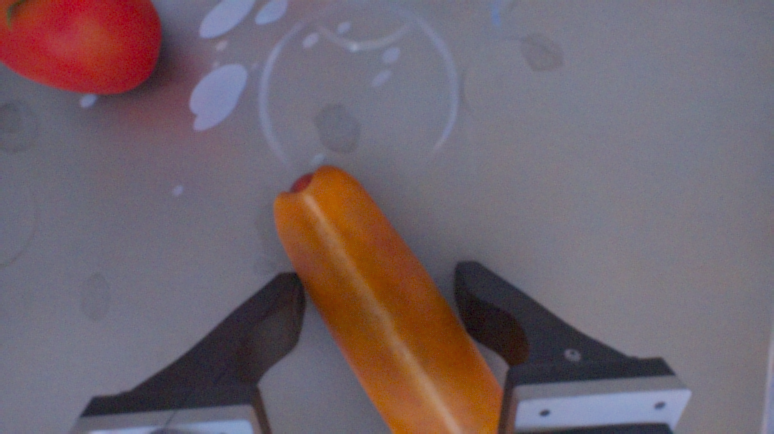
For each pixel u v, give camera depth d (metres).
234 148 0.198
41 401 0.190
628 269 0.181
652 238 0.181
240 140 0.198
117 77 0.176
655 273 0.180
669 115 0.187
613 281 0.180
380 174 0.192
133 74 0.180
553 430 0.105
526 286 0.182
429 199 0.189
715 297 0.177
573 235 0.184
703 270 0.179
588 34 0.193
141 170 0.199
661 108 0.187
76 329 0.193
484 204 0.188
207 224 0.194
